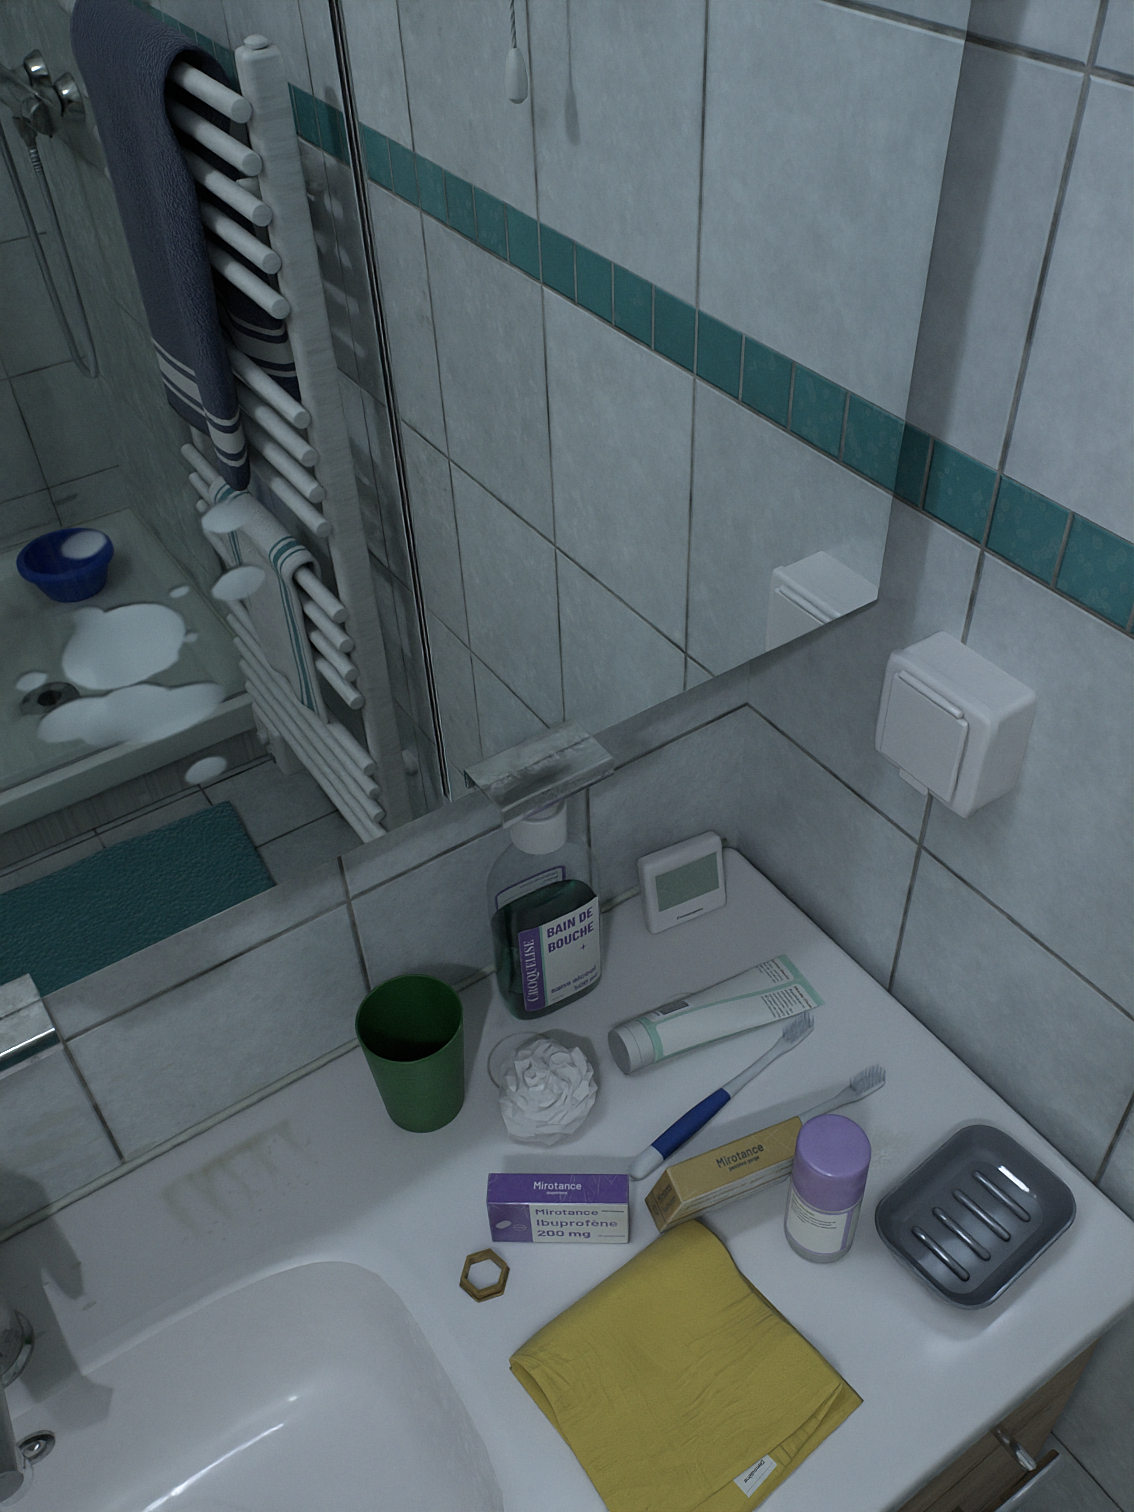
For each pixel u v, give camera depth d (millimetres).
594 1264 860
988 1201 877
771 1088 953
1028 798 806
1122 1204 894
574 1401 783
